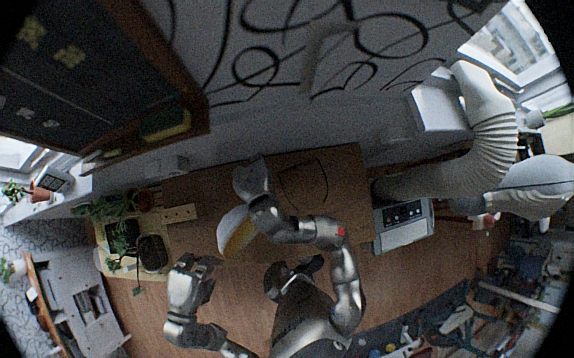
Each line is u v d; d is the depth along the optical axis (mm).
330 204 550
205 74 189
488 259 1285
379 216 657
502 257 1119
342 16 123
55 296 581
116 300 1325
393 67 206
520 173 230
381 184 768
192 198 558
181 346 192
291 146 528
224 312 1327
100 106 149
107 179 420
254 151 515
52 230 899
